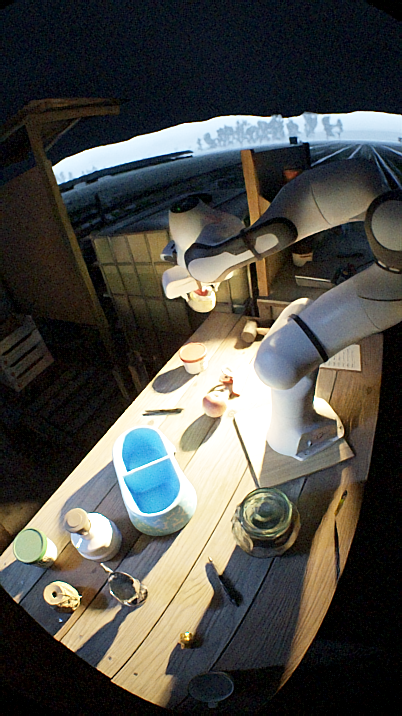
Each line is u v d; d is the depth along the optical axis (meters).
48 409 2.141
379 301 0.421
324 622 0.863
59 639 0.445
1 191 1.865
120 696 0.651
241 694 0.304
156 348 2.054
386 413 1.670
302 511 0.642
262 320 1.342
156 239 1.502
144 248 1.576
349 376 0.959
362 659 0.618
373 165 0.374
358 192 0.389
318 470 0.714
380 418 1.656
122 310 1.993
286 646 0.391
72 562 0.625
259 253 0.535
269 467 0.754
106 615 0.505
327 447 0.758
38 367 2.546
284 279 1.521
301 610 0.452
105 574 0.594
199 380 1.107
